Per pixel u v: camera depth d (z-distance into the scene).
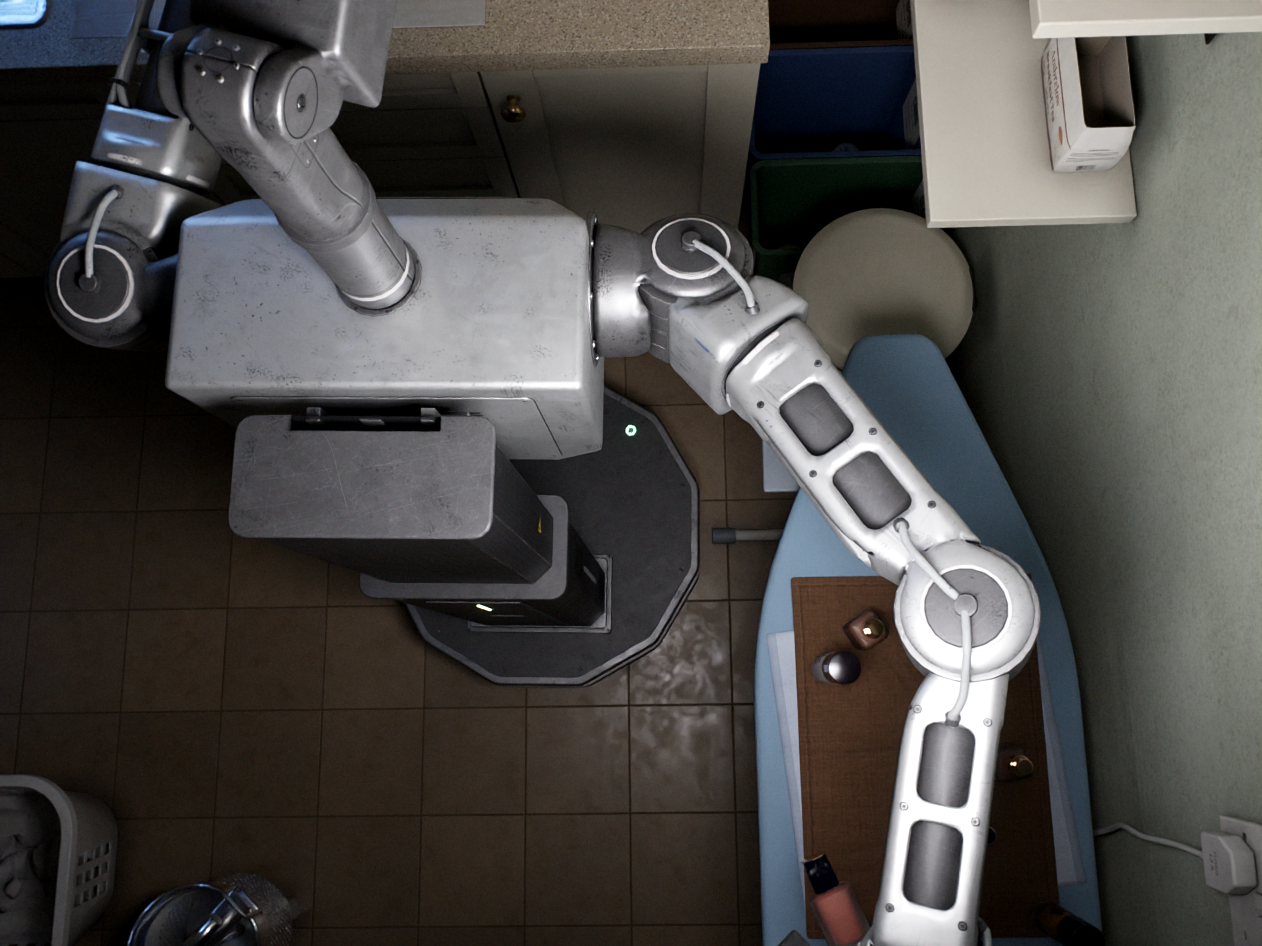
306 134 0.571
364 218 0.685
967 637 0.689
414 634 2.053
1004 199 1.108
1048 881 1.105
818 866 1.089
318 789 2.001
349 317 0.812
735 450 2.106
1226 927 0.953
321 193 0.644
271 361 0.807
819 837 1.121
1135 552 1.126
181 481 2.128
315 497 0.775
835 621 1.165
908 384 1.217
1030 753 1.131
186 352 0.810
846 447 0.775
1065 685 1.145
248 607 2.073
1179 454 1.024
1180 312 1.016
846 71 1.948
